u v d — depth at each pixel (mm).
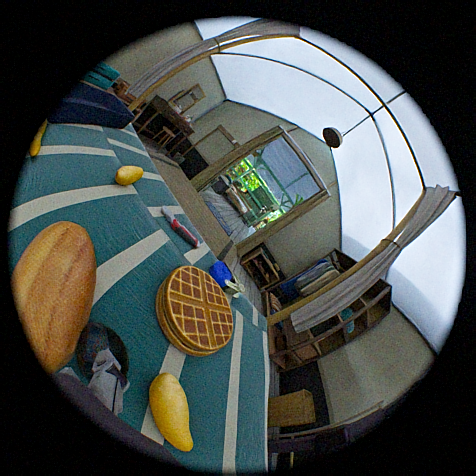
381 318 867
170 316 167
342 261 1986
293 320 512
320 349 1209
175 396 79
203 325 209
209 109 1981
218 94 1646
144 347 128
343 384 629
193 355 175
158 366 123
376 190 1145
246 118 2023
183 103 1437
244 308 453
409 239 299
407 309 619
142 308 165
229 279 415
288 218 2277
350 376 655
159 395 72
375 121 589
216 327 232
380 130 616
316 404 597
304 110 1386
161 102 1030
